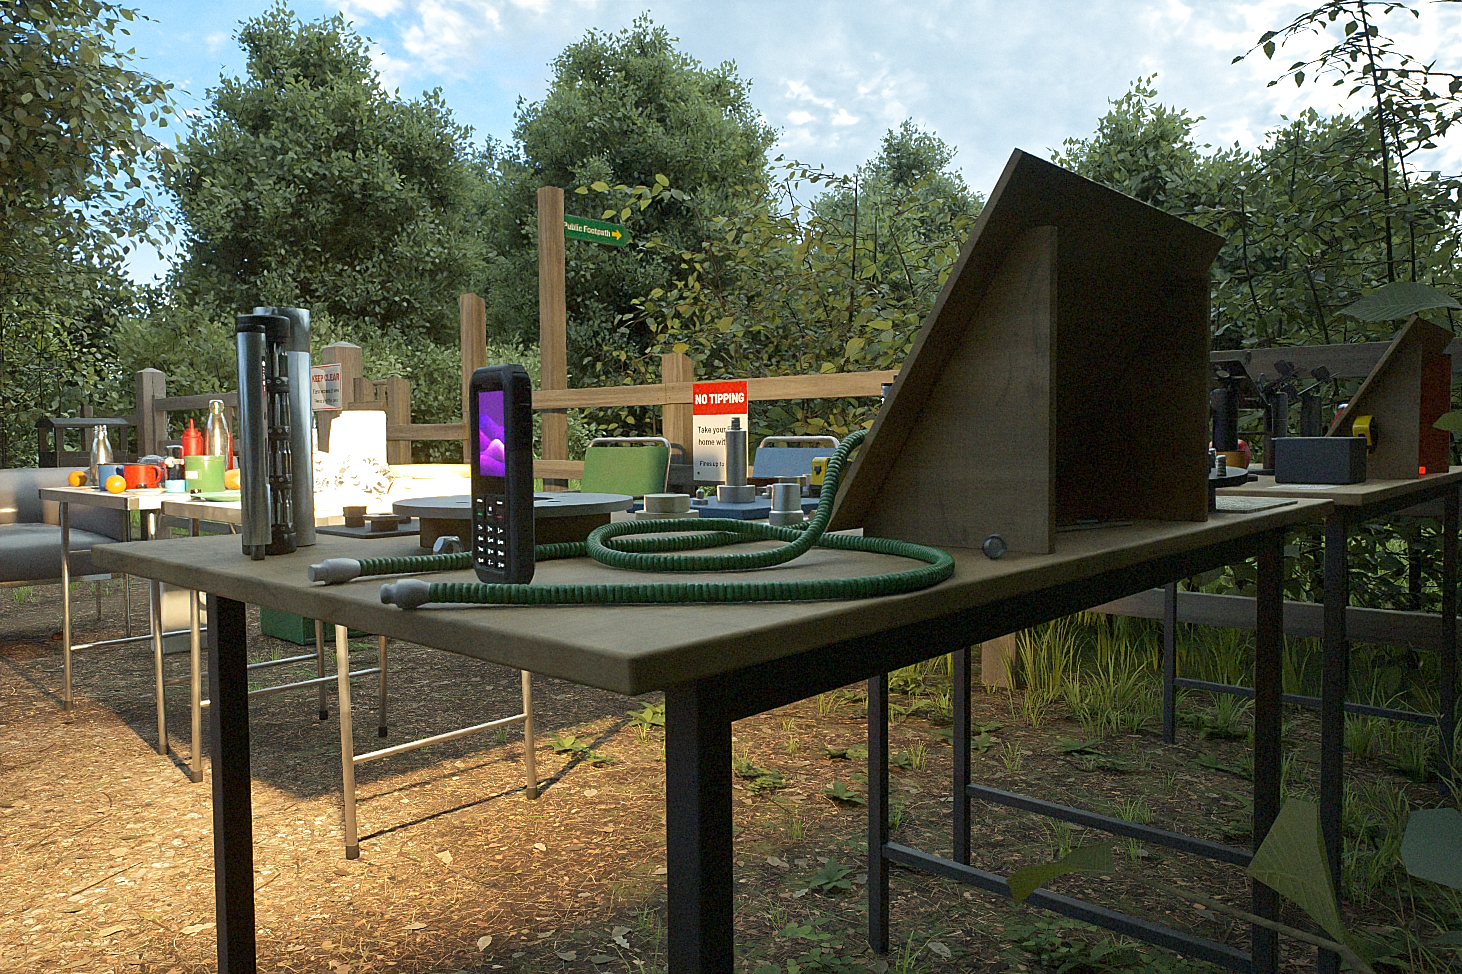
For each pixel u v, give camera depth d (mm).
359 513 971
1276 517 1105
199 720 2534
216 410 3104
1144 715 2889
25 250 9367
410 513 760
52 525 4296
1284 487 1562
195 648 2514
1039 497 744
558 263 5393
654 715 3044
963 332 782
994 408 765
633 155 21489
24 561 4049
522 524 580
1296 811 436
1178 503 1007
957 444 787
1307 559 3302
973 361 775
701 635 454
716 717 509
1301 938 376
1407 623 2606
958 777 1955
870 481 820
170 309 18601
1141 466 1030
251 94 18495
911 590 578
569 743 2790
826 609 518
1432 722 2385
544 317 5404
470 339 5403
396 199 18355
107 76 8038
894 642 630
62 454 8016
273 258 17053
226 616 896
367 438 2734
